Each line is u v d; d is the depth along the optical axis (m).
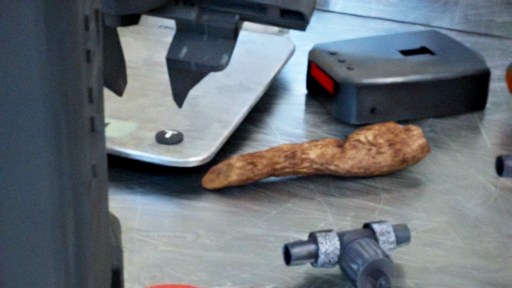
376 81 0.818
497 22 0.986
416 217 0.720
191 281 0.648
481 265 0.676
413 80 0.825
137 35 0.908
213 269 0.659
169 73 0.593
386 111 0.829
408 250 0.687
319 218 0.714
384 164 0.751
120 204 0.718
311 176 0.760
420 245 0.692
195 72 0.581
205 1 0.579
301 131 0.817
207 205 0.722
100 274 0.325
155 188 0.737
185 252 0.674
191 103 0.805
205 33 0.581
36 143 0.272
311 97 0.867
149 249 0.675
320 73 0.846
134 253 0.670
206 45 0.578
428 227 0.711
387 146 0.752
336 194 0.741
